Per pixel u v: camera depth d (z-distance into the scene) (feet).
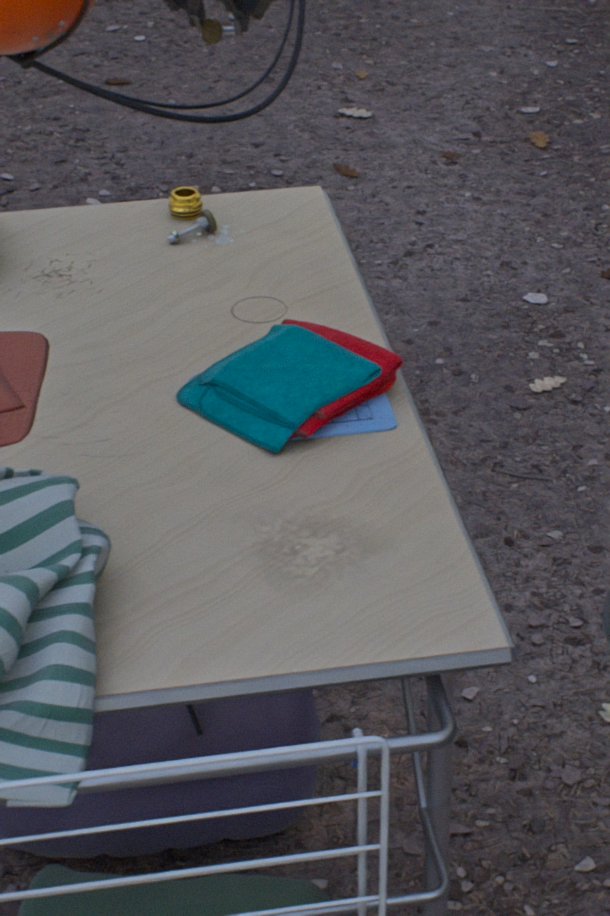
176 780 4.710
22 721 4.672
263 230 7.010
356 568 5.198
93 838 7.222
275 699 7.282
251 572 5.189
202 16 6.600
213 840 7.362
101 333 6.357
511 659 4.925
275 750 4.601
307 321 6.406
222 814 4.704
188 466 5.649
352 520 5.395
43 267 6.779
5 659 4.672
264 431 5.733
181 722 7.185
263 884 6.614
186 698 4.777
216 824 7.287
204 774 4.713
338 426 5.815
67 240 6.963
